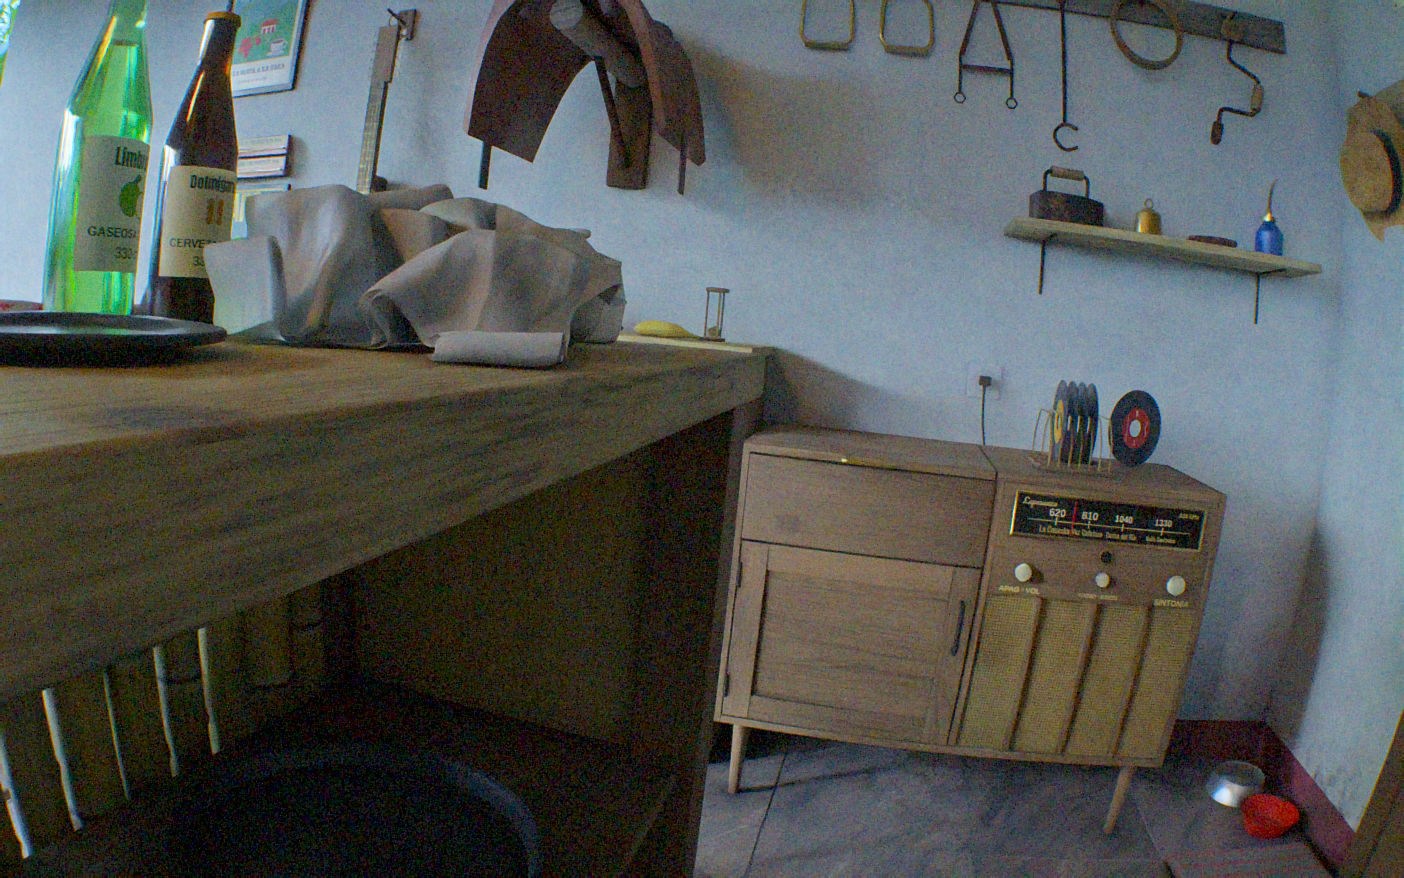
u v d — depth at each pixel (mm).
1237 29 1602
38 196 2857
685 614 790
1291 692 1646
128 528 136
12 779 470
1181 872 1285
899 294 1981
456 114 2263
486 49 1676
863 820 1645
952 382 1961
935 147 1929
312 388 244
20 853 450
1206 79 1713
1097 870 1382
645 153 2096
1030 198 1803
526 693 879
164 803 587
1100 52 1790
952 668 1565
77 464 124
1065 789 1737
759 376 832
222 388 224
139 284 2665
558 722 871
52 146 2818
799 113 2012
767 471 1641
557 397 342
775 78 2021
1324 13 1579
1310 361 1689
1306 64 1617
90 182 369
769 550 1651
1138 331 1824
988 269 1918
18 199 2910
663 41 1732
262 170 2404
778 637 1664
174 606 149
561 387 347
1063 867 1410
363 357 381
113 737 586
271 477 178
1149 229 1692
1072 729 1508
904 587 1583
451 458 262
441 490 257
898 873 1439
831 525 1614
